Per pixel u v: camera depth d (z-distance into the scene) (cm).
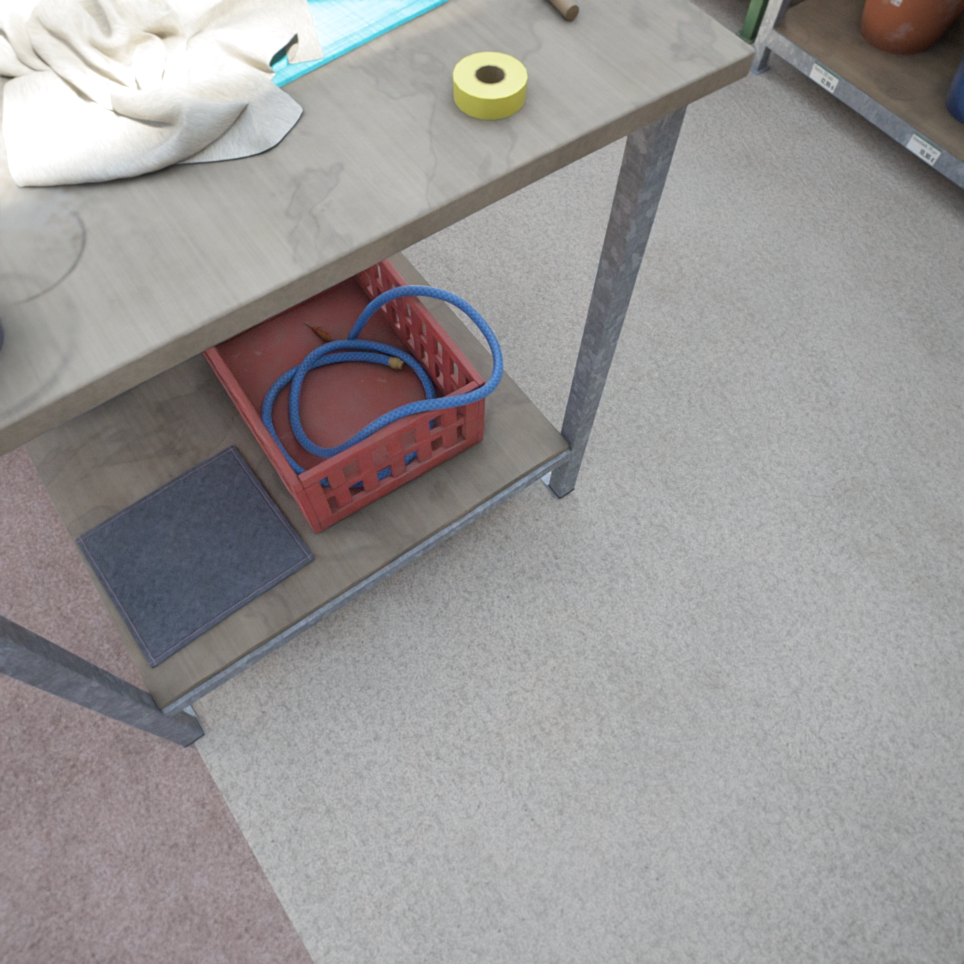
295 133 55.9
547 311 156.4
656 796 114.5
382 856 110.1
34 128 55.1
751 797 114.6
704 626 126.6
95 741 116.5
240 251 50.6
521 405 122.2
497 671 122.5
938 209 171.8
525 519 134.9
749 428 144.3
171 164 53.7
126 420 119.6
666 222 168.1
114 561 108.4
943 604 129.0
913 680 123.0
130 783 113.9
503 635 125.2
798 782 115.6
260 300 49.3
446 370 112.8
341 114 56.9
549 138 56.1
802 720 119.9
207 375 123.8
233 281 49.4
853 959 105.1
